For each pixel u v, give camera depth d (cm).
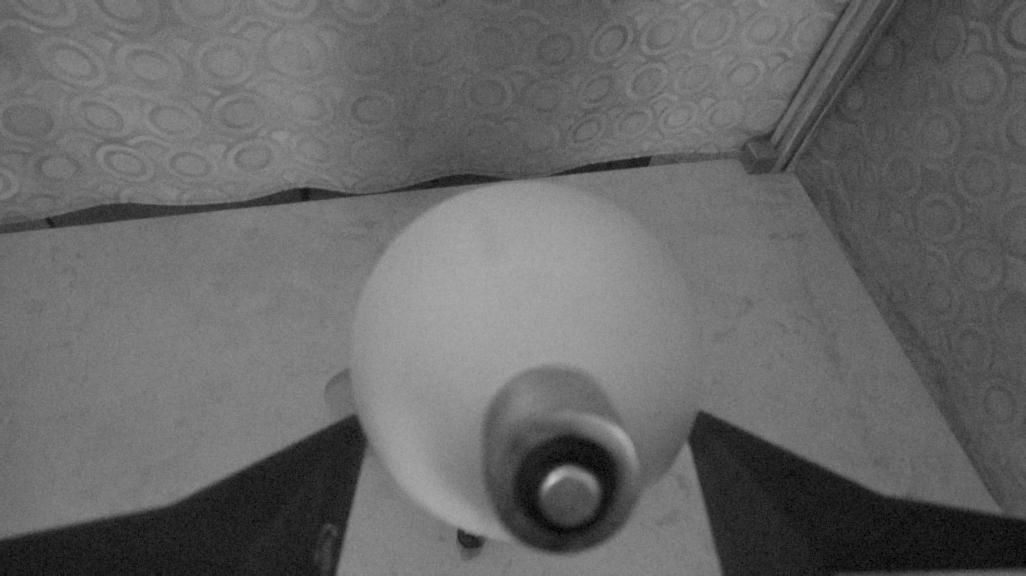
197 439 50.4
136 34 47.0
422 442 9.6
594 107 65.0
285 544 8.7
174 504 9.0
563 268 9.6
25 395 50.5
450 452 9.4
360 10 49.5
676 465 54.3
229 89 52.9
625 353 9.3
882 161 64.0
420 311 9.7
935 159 58.2
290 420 52.2
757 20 61.9
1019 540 7.7
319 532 10.1
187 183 60.2
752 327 63.0
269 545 8.2
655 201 70.6
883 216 64.8
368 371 10.3
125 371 52.6
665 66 63.8
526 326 9.1
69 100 51.6
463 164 68.0
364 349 10.5
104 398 51.2
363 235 63.2
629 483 7.3
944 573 7.0
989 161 53.8
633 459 7.2
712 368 59.9
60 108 52.1
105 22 45.9
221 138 56.5
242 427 51.4
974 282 57.3
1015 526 8.0
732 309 63.9
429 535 48.7
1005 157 52.5
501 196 10.9
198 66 50.2
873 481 55.7
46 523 45.7
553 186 11.6
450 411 9.2
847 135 69.8
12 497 46.3
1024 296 52.8
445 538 48.7
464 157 67.2
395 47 53.1
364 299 11.2
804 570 7.7
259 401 52.7
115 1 44.7
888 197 63.8
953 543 7.7
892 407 60.1
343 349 56.2
